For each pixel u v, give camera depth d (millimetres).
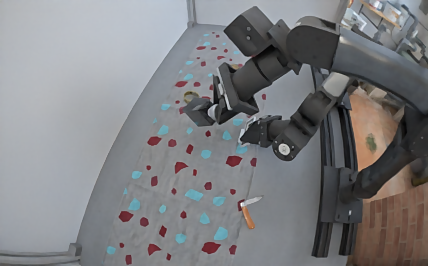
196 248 402
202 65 780
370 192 277
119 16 436
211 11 923
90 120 448
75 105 377
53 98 298
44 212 273
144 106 667
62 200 347
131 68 595
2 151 163
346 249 318
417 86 94
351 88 1459
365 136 1309
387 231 554
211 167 530
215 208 462
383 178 224
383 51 122
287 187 484
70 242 354
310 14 737
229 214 452
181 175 519
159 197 482
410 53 958
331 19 702
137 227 432
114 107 554
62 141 348
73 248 341
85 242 386
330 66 183
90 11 320
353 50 139
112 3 383
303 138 322
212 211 458
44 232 257
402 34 1027
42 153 282
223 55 817
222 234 423
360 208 373
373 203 814
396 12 761
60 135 339
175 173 523
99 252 375
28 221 211
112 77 505
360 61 142
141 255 385
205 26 996
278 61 236
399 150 163
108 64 469
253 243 404
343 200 385
